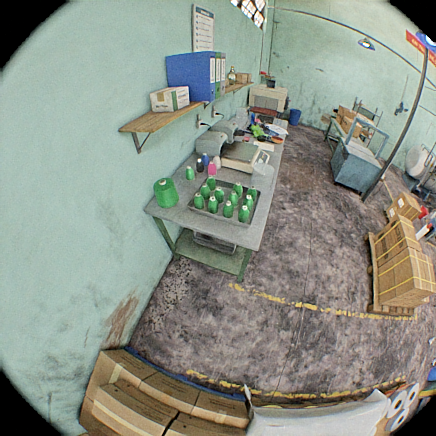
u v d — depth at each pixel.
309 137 3.643
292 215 2.039
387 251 1.325
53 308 0.402
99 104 0.443
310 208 2.127
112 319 0.863
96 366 0.581
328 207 2.156
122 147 0.681
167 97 0.635
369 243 1.788
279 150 1.499
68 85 0.257
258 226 0.948
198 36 0.686
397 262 1.099
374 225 1.984
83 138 0.450
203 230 0.922
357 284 1.456
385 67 1.551
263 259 1.674
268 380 0.945
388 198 2.437
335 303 1.354
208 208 0.962
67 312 0.488
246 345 1.162
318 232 1.890
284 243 1.792
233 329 1.252
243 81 1.385
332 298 1.390
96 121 0.473
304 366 0.997
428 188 2.307
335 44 1.878
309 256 1.693
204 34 0.717
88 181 0.554
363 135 3.251
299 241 1.810
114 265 0.850
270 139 1.641
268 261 1.661
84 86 0.326
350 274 1.538
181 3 0.347
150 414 0.355
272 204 2.140
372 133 3.313
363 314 1.231
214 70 0.681
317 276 1.549
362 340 1.049
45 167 0.325
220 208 1.018
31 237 0.312
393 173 3.205
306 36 2.045
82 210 0.561
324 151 3.238
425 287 0.700
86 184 0.548
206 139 1.248
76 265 0.564
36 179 0.299
